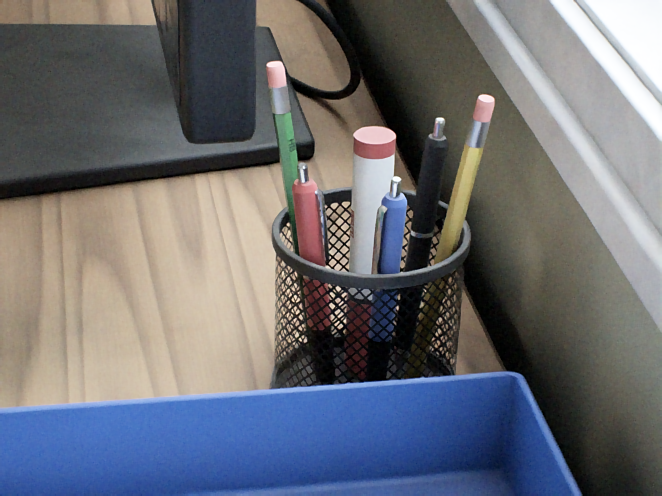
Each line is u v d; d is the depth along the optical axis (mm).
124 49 1092
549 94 720
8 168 942
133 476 695
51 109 1011
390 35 1108
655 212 618
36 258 882
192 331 825
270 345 815
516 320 859
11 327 823
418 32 1027
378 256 693
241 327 829
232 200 943
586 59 682
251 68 751
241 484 706
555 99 715
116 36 1110
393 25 1096
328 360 724
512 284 862
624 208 634
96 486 694
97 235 905
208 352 809
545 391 817
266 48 1097
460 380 695
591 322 739
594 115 678
